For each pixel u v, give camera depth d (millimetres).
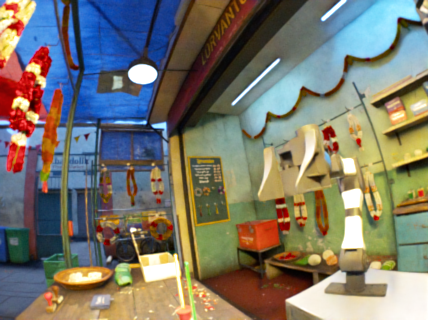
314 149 265
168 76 1971
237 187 3155
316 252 2006
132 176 2352
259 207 3074
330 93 1832
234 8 1148
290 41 1842
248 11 1005
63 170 1038
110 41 1444
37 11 867
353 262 390
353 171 505
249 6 990
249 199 3188
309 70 2105
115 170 2652
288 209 2497
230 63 1587
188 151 2963
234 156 3316
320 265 1587
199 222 2680
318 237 2009
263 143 2741
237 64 1761
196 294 664
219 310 516
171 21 1387
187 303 587
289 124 2491
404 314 207
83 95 2050
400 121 1096
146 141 3028
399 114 1099
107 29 1316
